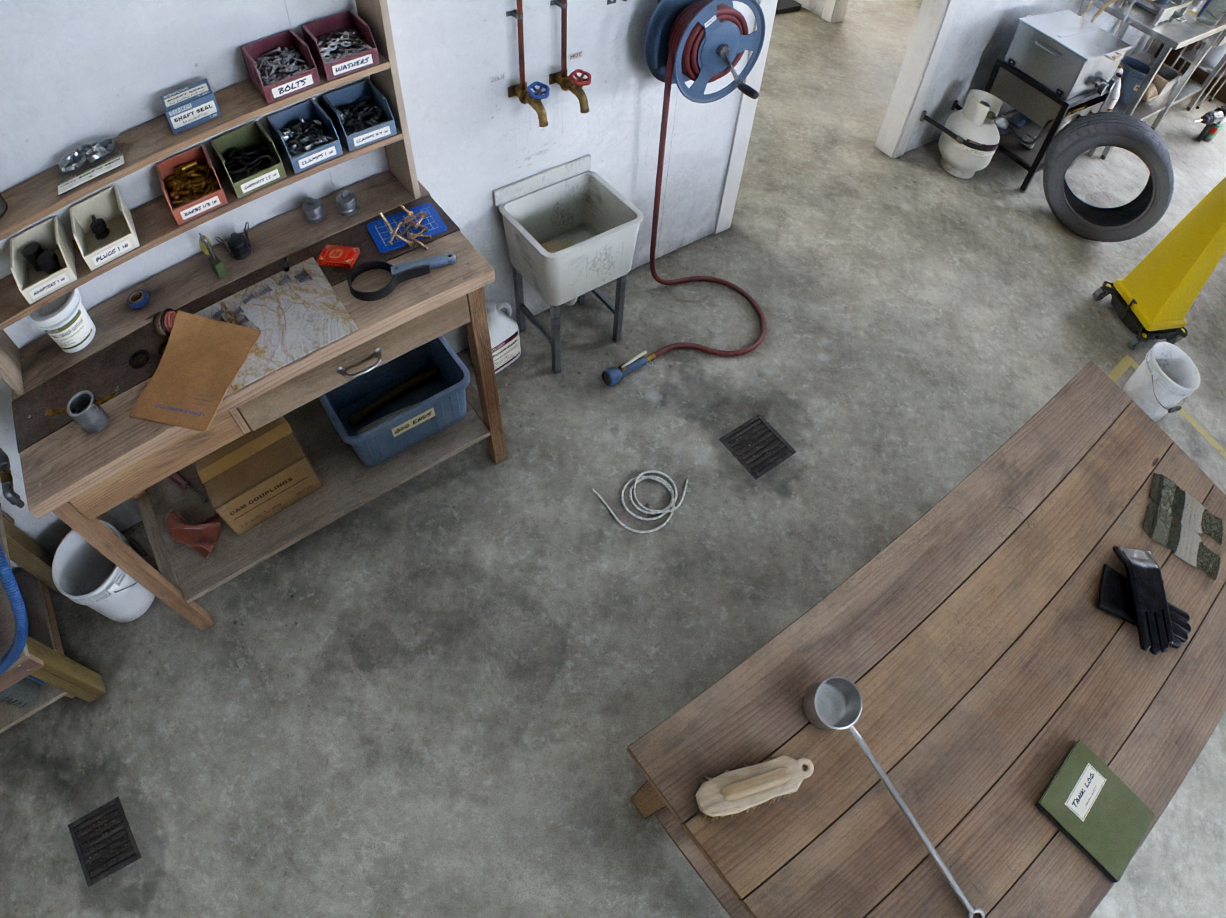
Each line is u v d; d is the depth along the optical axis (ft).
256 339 4.810
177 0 3.807
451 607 6.772
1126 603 3.902
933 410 8.301
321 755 5.927
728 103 7.980
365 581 6.876
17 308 4.124
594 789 5.895
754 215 10.168
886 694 3.657
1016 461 4.532
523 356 8.510
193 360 4.691
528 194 7.177
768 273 9.478
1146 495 4.414
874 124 11.922
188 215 4.551
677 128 7.822
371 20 4.519
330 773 5.845
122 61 3.866
